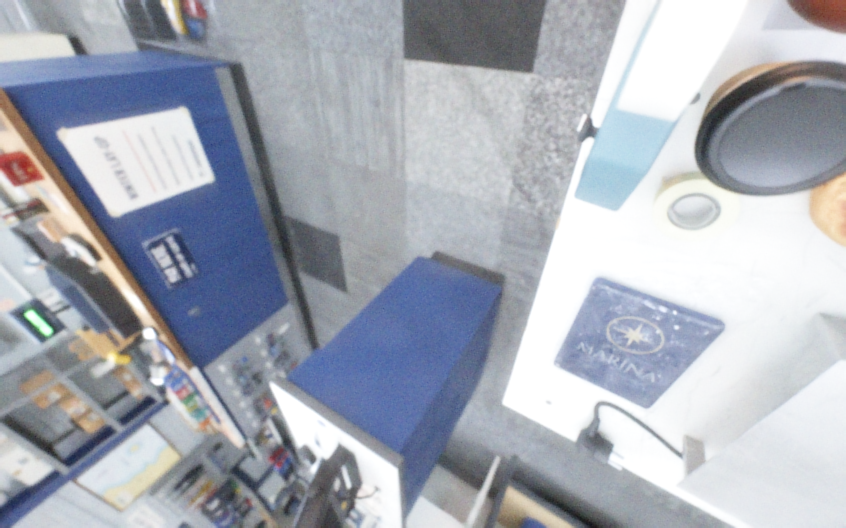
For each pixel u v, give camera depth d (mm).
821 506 301
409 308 1386
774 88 154
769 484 317
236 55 1725
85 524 4037
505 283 1606
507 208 1391
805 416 268
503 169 1311
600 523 2268
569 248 365
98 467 3933
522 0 1000
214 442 5218
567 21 971
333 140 1691
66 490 3733
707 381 363
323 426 1042
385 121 1473
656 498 1850
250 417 2594
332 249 2201
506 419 2200
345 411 1033
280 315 2510
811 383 253
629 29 248
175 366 2086
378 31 1276
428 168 1488
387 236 1861
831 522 303
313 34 1428
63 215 1476
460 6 1091
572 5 947
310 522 891
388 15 1225
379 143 1554
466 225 1545
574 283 384
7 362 2964
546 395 509
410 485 1211
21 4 2406
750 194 180
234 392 2367
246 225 2046
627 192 228
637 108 160
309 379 1118
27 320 1615
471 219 1513
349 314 2537
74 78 1245
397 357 1195
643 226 314
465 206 1493
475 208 1472
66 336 3264
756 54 224
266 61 1643
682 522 1842
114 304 1785
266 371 2578
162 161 1557
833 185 219
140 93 1414
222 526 5732
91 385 3587
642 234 318
